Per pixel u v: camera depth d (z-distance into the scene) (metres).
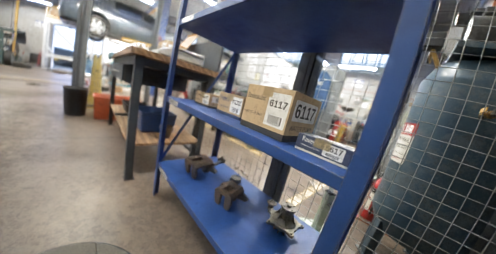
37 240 0.577
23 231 0.586
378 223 0.922
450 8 4.308
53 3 7.314
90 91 2.562
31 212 0.676
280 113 0.459
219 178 1.006
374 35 0.479
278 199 0.939
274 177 0.945
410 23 0.223
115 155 1.392
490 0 1.661
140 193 1.031
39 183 0.852
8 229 0.568
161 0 2.553
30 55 7.129
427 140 0.759
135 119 1.039
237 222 0.687
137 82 0.981
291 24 0.561
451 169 0.668
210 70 1.266
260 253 0.566
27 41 7.267
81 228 0.694
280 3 0.454
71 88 1.927
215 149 1.321
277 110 0.467
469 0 2.989
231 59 1.151
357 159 0.275
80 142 1.437
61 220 0.696
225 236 0.602
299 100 0.451
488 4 1.707
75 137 1.501
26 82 3.299
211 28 0.782
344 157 0.350
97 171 1.117
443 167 0.690
